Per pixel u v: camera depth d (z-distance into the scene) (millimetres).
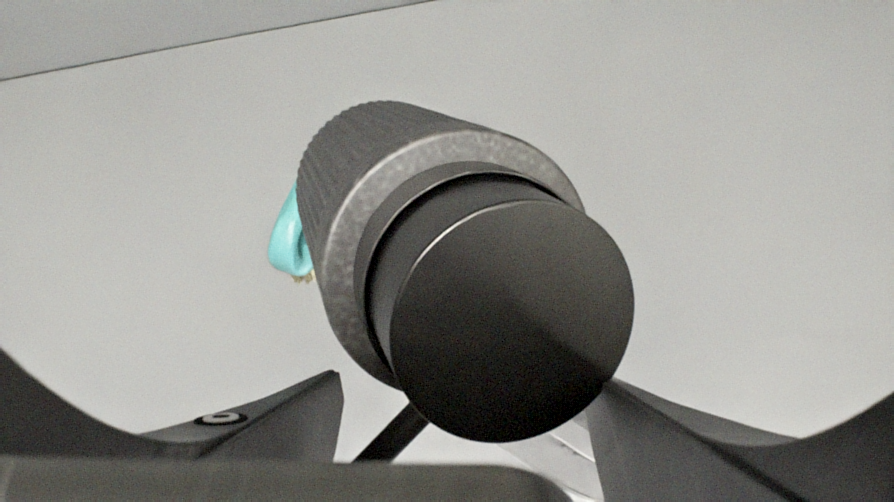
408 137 153
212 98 685
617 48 654
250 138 660
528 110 637
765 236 564
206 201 638
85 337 597
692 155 600
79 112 698
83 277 621
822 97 609
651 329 544
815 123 599
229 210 631
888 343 519
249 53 702
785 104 610
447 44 678
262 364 569
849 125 595
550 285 125
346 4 692
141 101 694
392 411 542
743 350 530
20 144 690
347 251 151
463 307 122
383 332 125
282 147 652
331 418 142
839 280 543
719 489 79
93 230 639
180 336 587
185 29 694
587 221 124
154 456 68
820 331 529
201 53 710
